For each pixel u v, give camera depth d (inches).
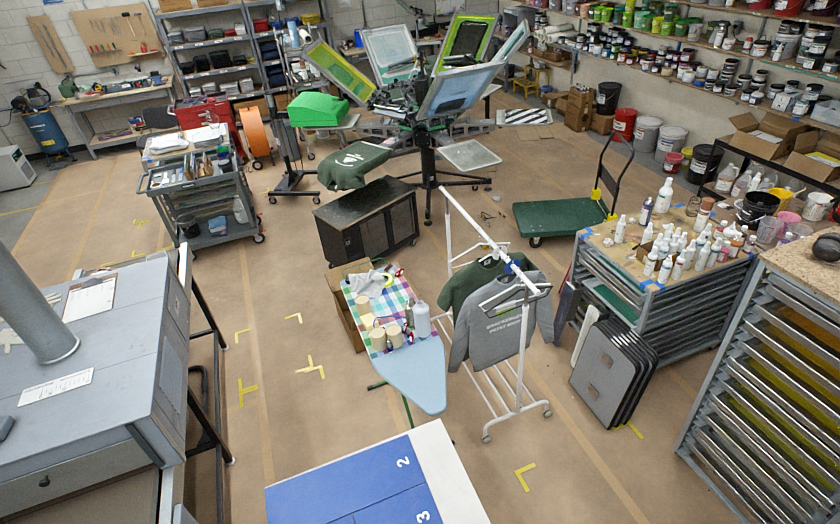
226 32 271.70
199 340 147.97
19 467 65.51
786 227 108.65
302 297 161.06
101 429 66.93
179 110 226.95
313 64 173.72
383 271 113.80
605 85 244.02
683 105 214.71
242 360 139.74
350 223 150.64
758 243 110.16
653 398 118.64
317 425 119.79
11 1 242.15
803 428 73.30
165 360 82.19
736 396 84.24
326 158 166.82
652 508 97.60
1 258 67.75
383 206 158.26
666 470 103.74
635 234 116.78
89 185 248.55
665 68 203.33
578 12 241.96
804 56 152.23
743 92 171.75
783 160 160.45
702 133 209.46
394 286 108.86
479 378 127.79
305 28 282.07
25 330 73.29
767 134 170.57
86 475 70.50
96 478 71.57
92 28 258.41
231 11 279.87
